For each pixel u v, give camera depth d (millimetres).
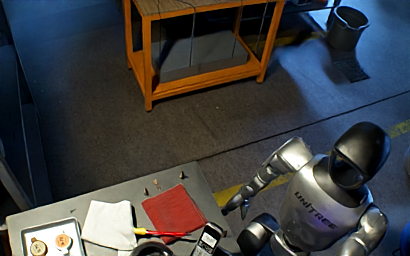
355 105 2647
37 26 2915
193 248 944
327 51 3022
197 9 1928
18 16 2995
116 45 2819
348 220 831
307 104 2601
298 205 917
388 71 2956
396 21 3522
